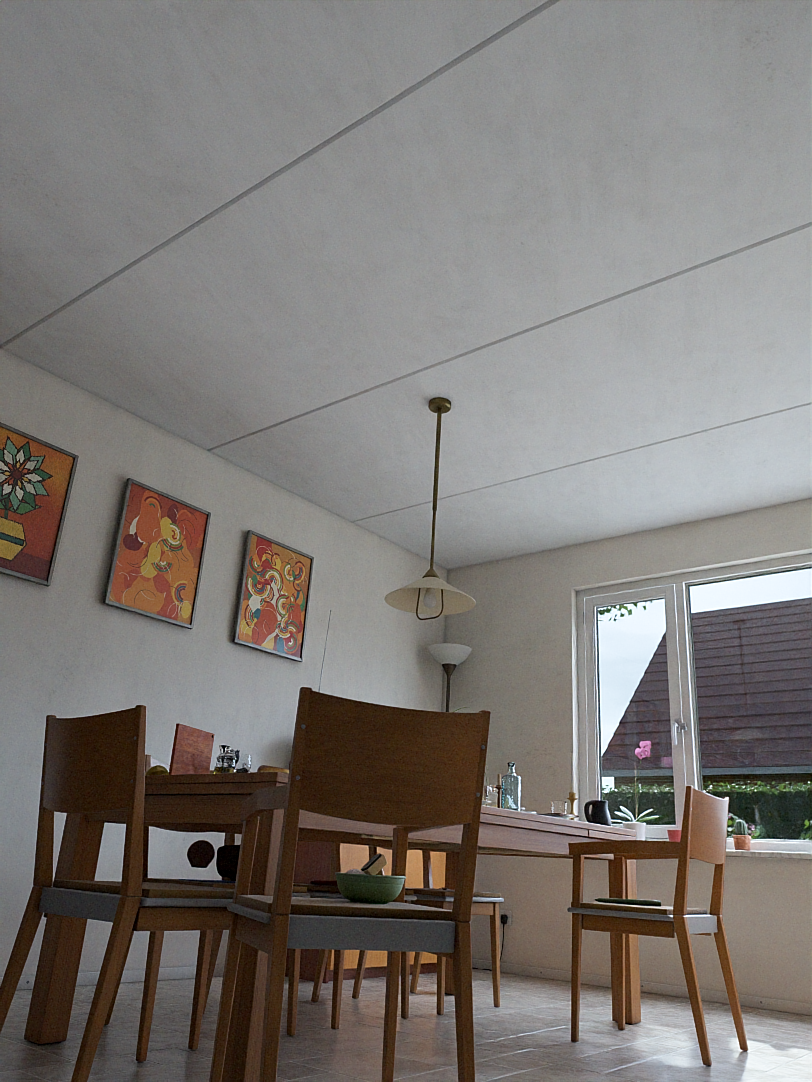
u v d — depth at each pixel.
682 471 4.652
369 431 4.429
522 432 4.346
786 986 4.191
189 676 4.381
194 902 2.107
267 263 3.229
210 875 4.262
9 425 3.857
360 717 1.765
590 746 5.306
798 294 3.222
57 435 4.038
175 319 3.600
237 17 2.292
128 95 2.548
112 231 3.112
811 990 4.121
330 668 5.209
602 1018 3.619
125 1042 2.611
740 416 4.077
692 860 4.650
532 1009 3.748
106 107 2.594
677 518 5.252
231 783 2.340
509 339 3.598
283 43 2.357
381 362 3.818
